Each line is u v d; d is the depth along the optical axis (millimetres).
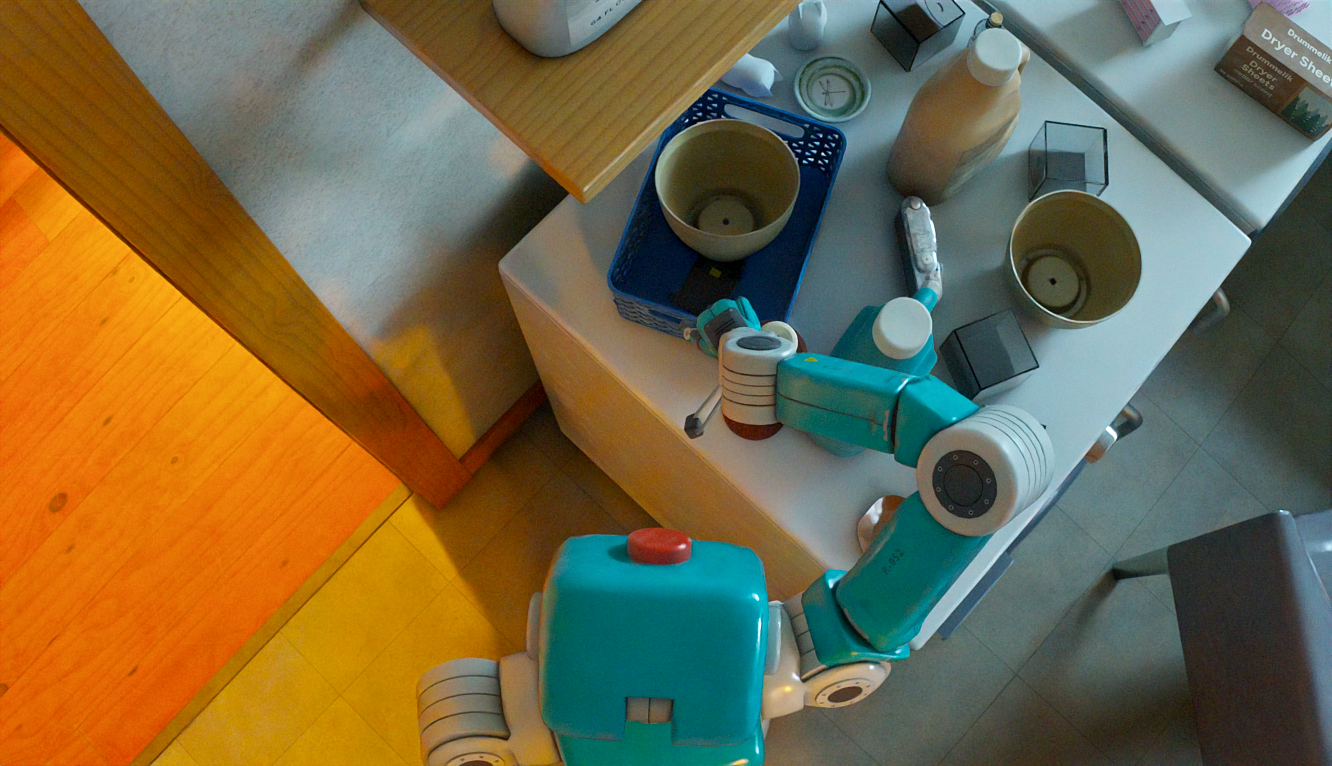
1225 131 1541
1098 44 1568
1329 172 2602
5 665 2280
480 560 2359
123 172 878
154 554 2346
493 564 2357
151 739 2254
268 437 2411
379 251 1395
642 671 791
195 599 2326
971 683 2314
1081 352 1461
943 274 1482
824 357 969
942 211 1503
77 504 2367
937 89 1321
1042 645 2333
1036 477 863
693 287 1450
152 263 1030
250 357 2452
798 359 964
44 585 2324
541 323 1560
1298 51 1464
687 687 792
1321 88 1451
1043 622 2345
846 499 1412
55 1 696
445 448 2102
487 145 1422
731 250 1374
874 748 2281
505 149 1470
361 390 1600
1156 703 2305
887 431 902
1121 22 1578
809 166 1502
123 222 922
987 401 1444
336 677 2296
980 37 1264
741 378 972
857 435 922
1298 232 2562
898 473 1421
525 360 2184
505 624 2329
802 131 1526
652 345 1454
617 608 784
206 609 2322
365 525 2368
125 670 2286
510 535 2372
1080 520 2396
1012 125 1450
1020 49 1262
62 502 2368
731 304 1098
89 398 2424
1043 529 2391
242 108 982
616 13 960
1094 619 2347
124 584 2329
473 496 2390
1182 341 2493
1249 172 1527
